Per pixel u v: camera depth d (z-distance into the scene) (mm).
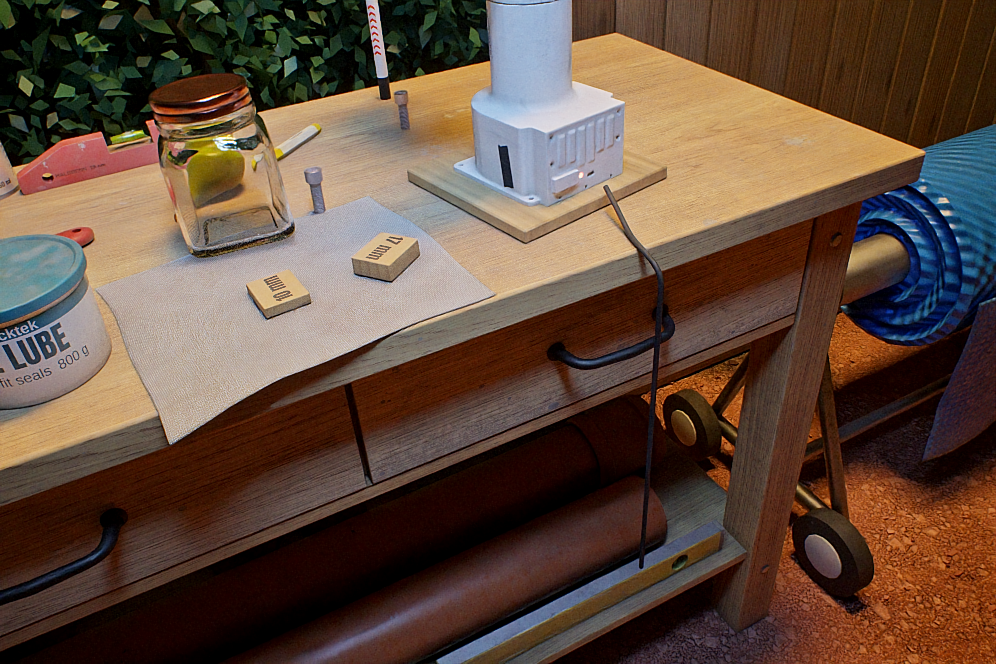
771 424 1074
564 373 817
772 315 937
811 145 875
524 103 758
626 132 936
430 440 775
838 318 2058
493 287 679
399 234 764
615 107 763
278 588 1105
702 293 856
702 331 890
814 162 840
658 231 741
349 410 709
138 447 578
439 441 782
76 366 593
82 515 635
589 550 1147
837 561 1339
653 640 1348
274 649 1022
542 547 1131
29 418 575
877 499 1566
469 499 1208
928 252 1270
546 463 1256
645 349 788
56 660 1025
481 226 770
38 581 596
